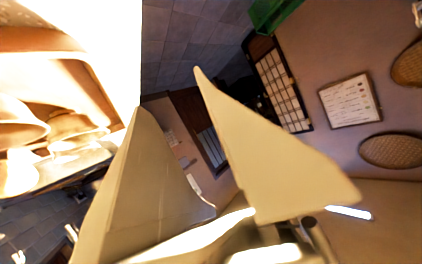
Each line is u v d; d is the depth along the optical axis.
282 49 1.669
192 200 0.092
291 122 1.956
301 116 1.817
